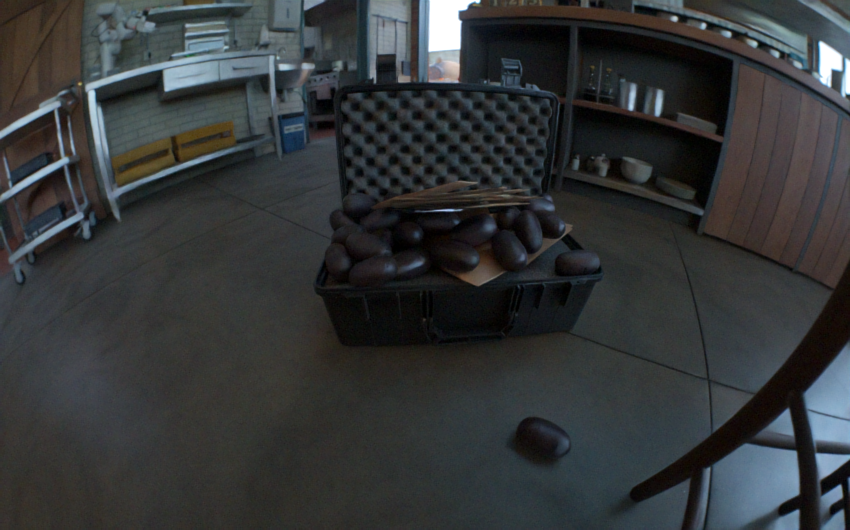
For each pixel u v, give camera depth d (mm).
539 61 1281
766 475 173
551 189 1379
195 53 1254
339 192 1275
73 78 580
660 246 880
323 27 4039
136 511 141
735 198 825
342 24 3819
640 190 1092
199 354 440
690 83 898
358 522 244
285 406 382
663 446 301
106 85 723
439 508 269
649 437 322
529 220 470
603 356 481
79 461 137
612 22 813
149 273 661
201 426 313
